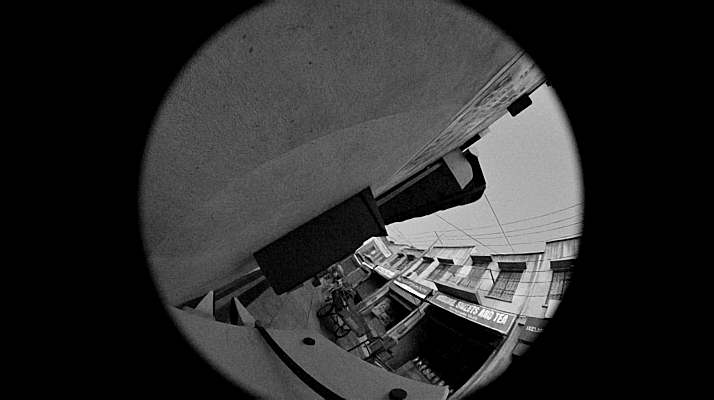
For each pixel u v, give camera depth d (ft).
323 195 0.706
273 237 0.872
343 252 1.106
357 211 1.215
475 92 0.432
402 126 0.458
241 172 0.216
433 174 4.604
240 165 0.201
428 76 0.241
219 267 0.637
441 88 0.313
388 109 0.316
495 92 0.531
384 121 0.365
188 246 0.236
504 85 0.461
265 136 0.189
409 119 0.430
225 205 0.255
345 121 0.280
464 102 0.502
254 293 4.502
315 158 0.352
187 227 0.190
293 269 0.982
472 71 0.261
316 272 1.018
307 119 0.215
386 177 1.374
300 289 9.889
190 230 0.206
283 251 0.999
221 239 0.372
